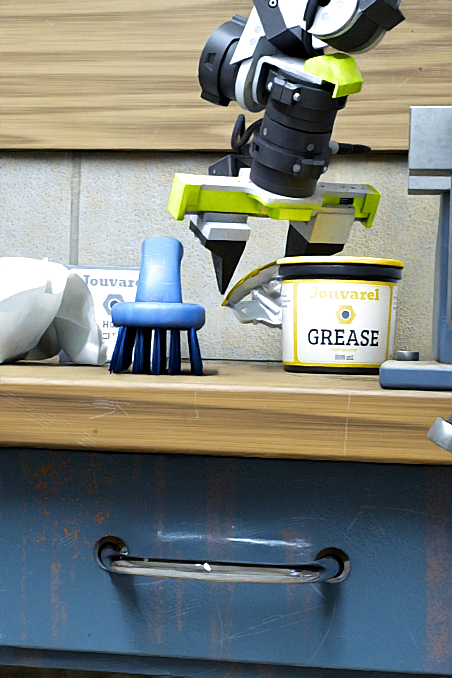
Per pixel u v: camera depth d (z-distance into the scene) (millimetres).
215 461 705
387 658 690
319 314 950
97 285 1137
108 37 1282
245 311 1275
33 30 1293
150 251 808
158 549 709
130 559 671
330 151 1007
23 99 1295
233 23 1004
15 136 1296
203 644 705
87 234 1300
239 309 1051
